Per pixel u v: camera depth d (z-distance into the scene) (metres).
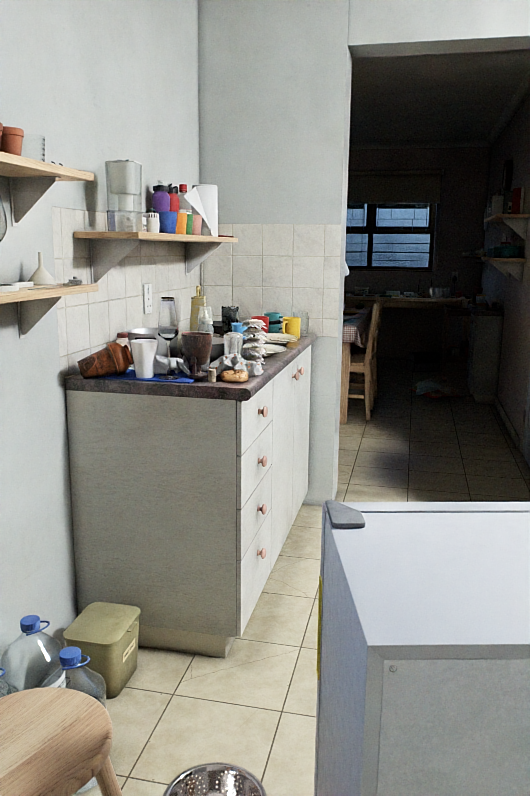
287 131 3.158
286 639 2.301
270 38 3.091
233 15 3.106
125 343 2.359
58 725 1.234
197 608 2.175
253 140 3.200
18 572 1.920
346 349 5.015
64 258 2.076
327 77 3.072
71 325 2.140
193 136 3.175
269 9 3.067
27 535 1.955
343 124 3.098
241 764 1.742
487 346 5.752
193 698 1.995
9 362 1.820
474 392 5.854
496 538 1.075
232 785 1.612
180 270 3.102
